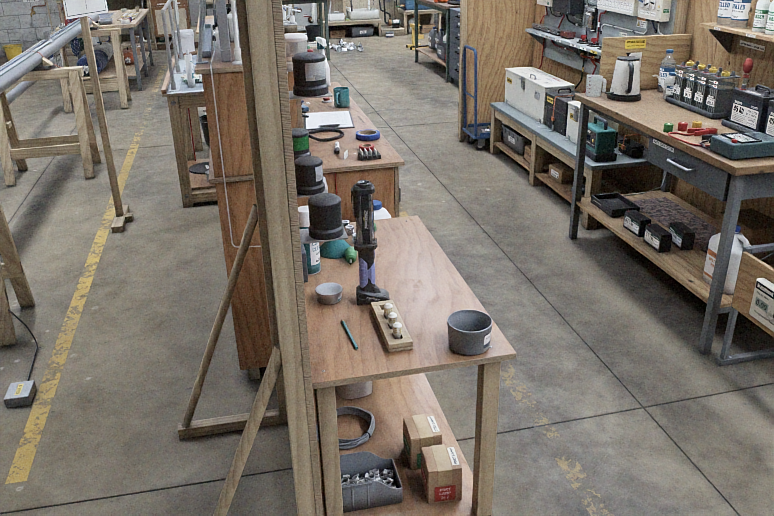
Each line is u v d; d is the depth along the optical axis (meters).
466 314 1.774
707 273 3.181
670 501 2.321
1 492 2.416
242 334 2.893
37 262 4.146
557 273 3.870
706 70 3.429
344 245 2.244
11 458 2.577
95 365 3.138
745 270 2.784
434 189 5.138
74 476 2.489
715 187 2.883
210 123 2.514
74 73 5.331
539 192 5.037
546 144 4.848
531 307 3.535
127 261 4.131
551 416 2.749
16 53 11.036
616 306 3.523
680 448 2.559
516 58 6.063
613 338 3.253
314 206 1.583
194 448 2.620
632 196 4.229
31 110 7.848
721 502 2.307
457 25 8.000
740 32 3.327
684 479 2.412
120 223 4.556
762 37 3.189
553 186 4.842
